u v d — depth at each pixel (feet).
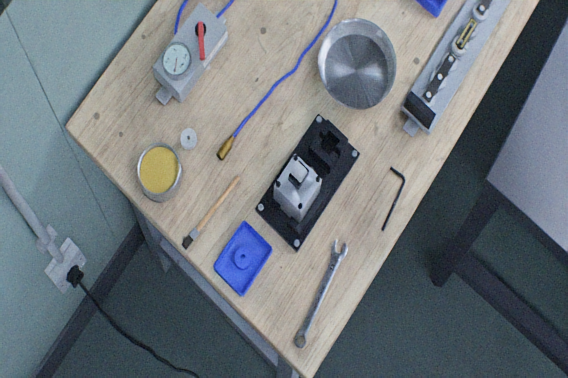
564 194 5.490
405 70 5.212
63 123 5.219
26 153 4.986
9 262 5.553
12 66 4.342
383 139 5.094
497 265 7.777
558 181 5.512
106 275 7.360
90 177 6.041
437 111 5.102
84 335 7.572
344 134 5.099
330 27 5.280
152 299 7.665
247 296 4.843
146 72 5.190
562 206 5.468
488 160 8.041
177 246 4.926
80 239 6.491
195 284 6.986
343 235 4.940
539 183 5.507
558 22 8.436
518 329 7.005
